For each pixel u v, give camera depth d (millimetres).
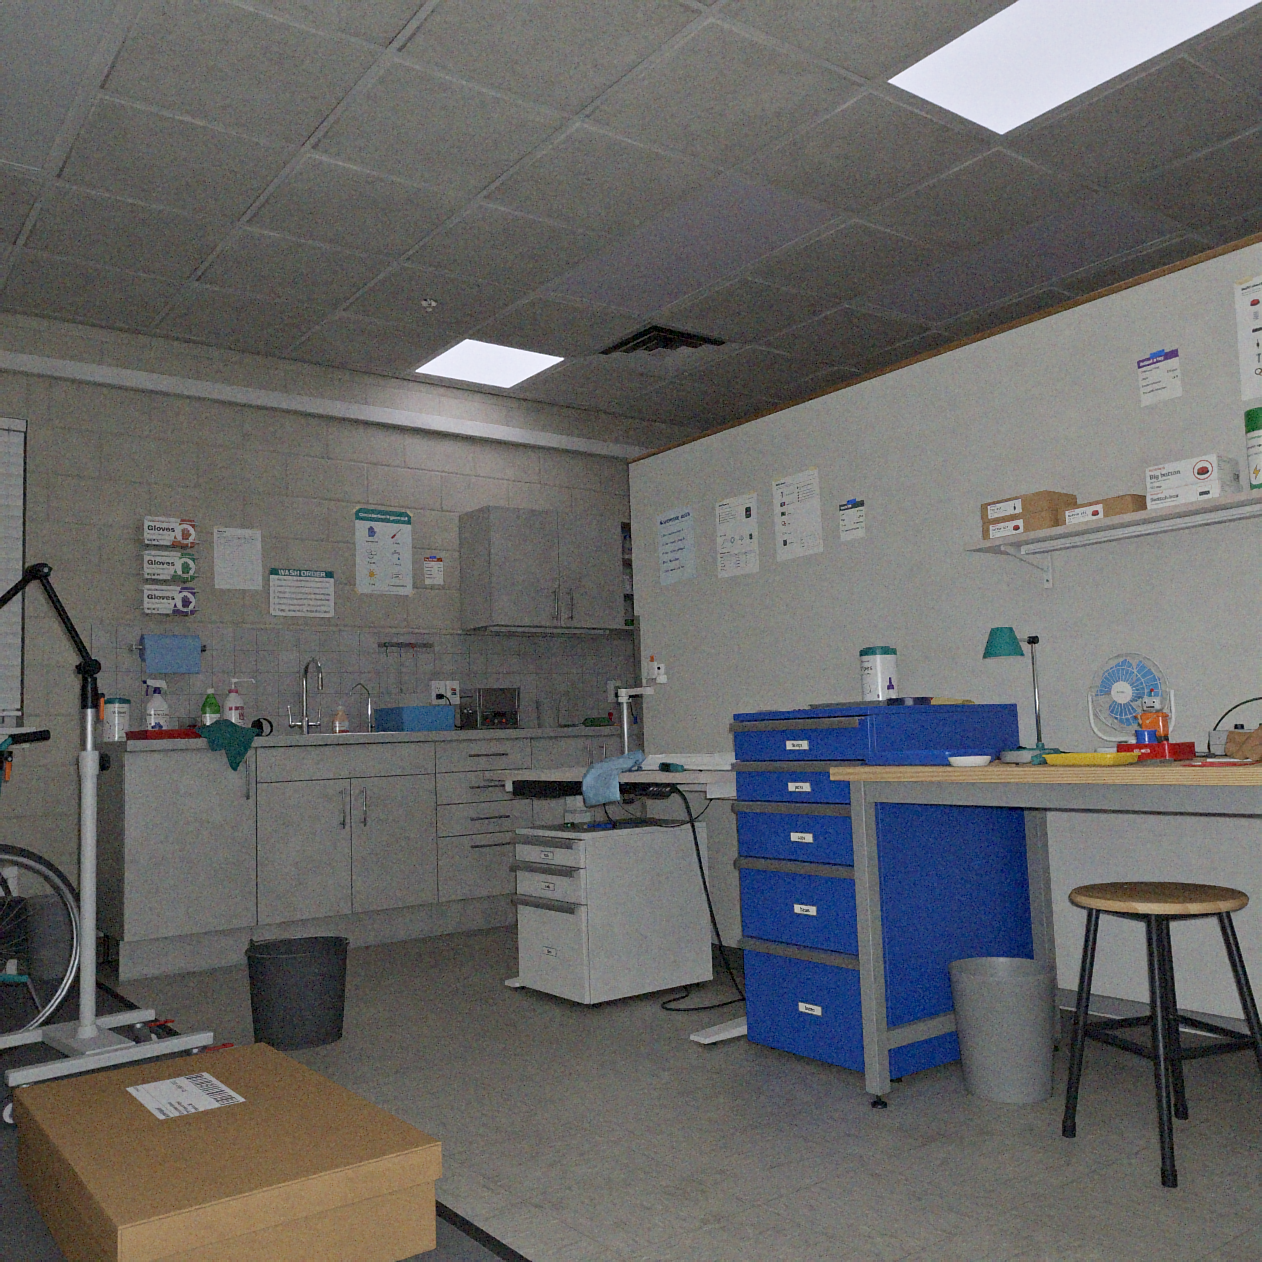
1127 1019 2392
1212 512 2569
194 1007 3838
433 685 5738
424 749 5086
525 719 6079
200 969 4496
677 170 3785
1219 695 2697
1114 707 2767
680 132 3547
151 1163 1900
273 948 3484
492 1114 2628
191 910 4436
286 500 5423
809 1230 1960
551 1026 3413
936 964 2836
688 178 3842
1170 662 2794
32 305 4721
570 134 3534
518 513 5803
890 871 2769
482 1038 3304
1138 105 3486
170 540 5000
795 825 2963
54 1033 2996
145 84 3191
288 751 4722
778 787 3016
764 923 3045
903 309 5147
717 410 6637
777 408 3910
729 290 4827
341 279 4570
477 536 5798
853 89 3342
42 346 4851
